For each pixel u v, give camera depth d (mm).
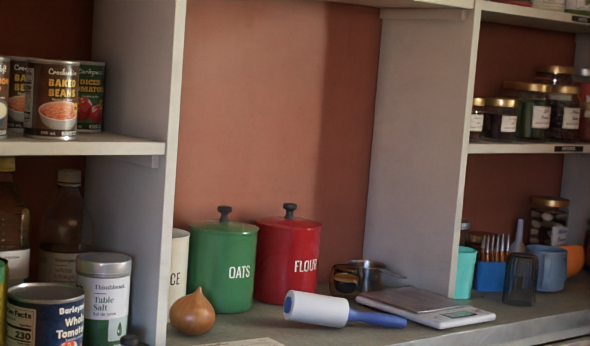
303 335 1653
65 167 1654
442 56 1950
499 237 2097
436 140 1965
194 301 1588
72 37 1631
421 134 1995
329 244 2067
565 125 2171
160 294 1512
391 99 2057
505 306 1970
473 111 2305
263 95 1902
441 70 1952
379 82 2083
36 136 1389
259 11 1869
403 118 2032
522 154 2446
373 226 2104
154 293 1517
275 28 1899
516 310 1943
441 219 1959
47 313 1302
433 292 1978
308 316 1668
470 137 1981
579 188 2521
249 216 1920
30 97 1389
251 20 1860
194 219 1838
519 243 2320
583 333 2035
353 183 2088
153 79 1509
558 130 2183
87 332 1466
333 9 1986
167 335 1595
